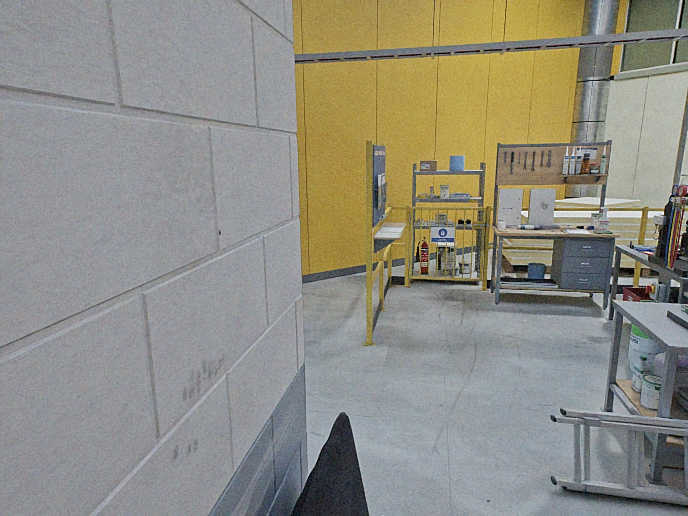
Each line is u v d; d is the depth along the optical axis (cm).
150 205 62.9
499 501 241.3
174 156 68.4
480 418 315.2
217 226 82.6
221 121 83.1
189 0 71.5
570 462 271.1
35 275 45.4
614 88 903.6
